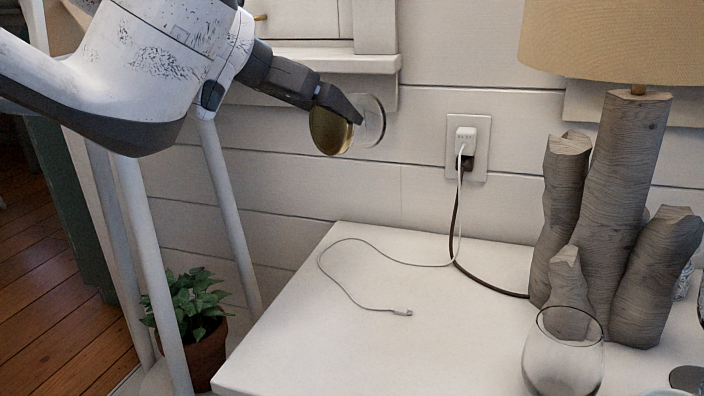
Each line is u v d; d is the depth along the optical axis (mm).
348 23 829
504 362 594
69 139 1099
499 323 657
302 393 567
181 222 1118
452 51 735
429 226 886
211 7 373
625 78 412
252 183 990
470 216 848
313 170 922
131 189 641
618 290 591
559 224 628
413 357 609
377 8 729
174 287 861
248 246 1075
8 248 2068
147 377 964
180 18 364
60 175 1456
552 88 709
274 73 532
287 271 1066
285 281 1082
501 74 725
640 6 388
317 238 993
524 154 765
